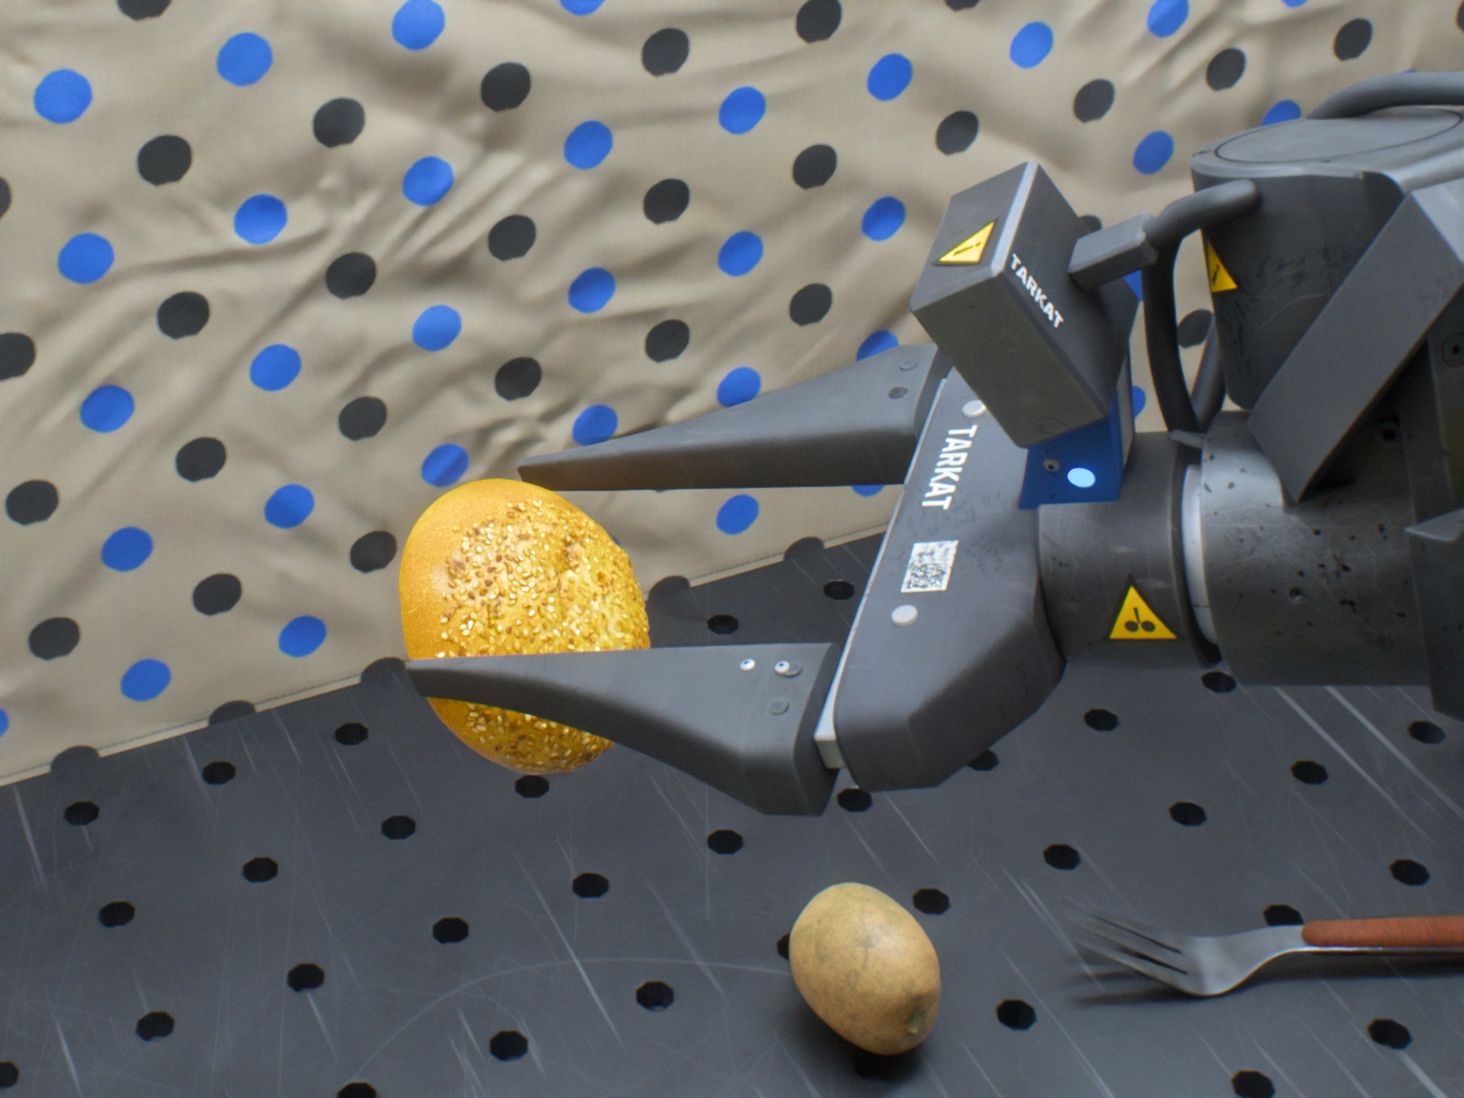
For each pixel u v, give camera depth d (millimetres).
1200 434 523
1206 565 498
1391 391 464
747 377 919
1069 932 794
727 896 814
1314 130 506
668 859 830
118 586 855
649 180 861
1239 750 864
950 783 856
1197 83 936
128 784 874
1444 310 440
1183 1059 747
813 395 613
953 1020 764
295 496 866
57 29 752
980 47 889
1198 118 944
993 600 516
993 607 514
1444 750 859
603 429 905
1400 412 463
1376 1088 735
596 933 802
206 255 808
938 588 525
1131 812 840
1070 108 918
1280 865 815
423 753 881
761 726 513
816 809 512
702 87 851
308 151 805
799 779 506
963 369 498
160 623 869
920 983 731
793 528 963
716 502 942
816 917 749
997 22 887
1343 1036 752
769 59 857
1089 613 516
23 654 854
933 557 534
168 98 777
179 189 793
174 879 832
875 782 511
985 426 569
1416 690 887
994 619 512
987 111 904
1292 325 480
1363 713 878
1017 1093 739
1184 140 947
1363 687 890
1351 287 461
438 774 871
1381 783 847
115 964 800
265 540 870
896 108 887
